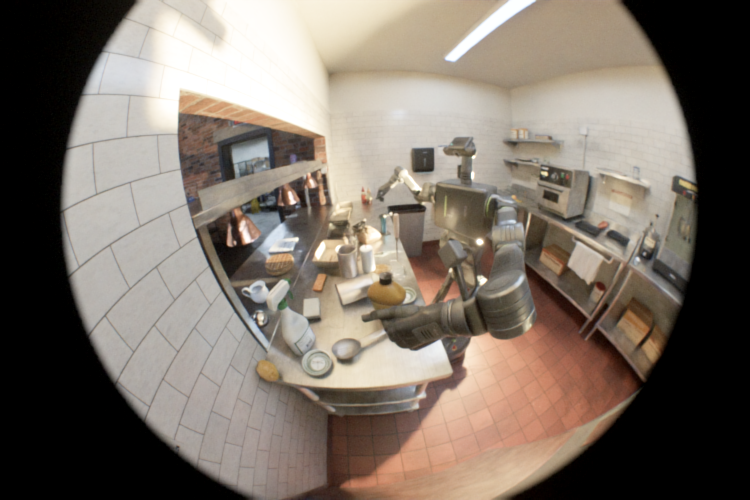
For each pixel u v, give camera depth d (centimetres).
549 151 171.7
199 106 29.4
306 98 112.3
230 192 41.7
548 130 164.3
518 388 58.6
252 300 63.6
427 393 79.3
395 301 53.4
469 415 53.8
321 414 53.7
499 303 14.8
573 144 127.5
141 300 8.1
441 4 68.6
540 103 163.3
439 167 249.7
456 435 41.5
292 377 33.7
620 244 56.3
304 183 162.4
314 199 277.6
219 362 20.3
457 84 212.9
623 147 54.5
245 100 43.7
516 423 32.0
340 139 226.5
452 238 92.2
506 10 50.5
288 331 39.3
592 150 100.0
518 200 192.7
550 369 58.1
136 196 10.6
